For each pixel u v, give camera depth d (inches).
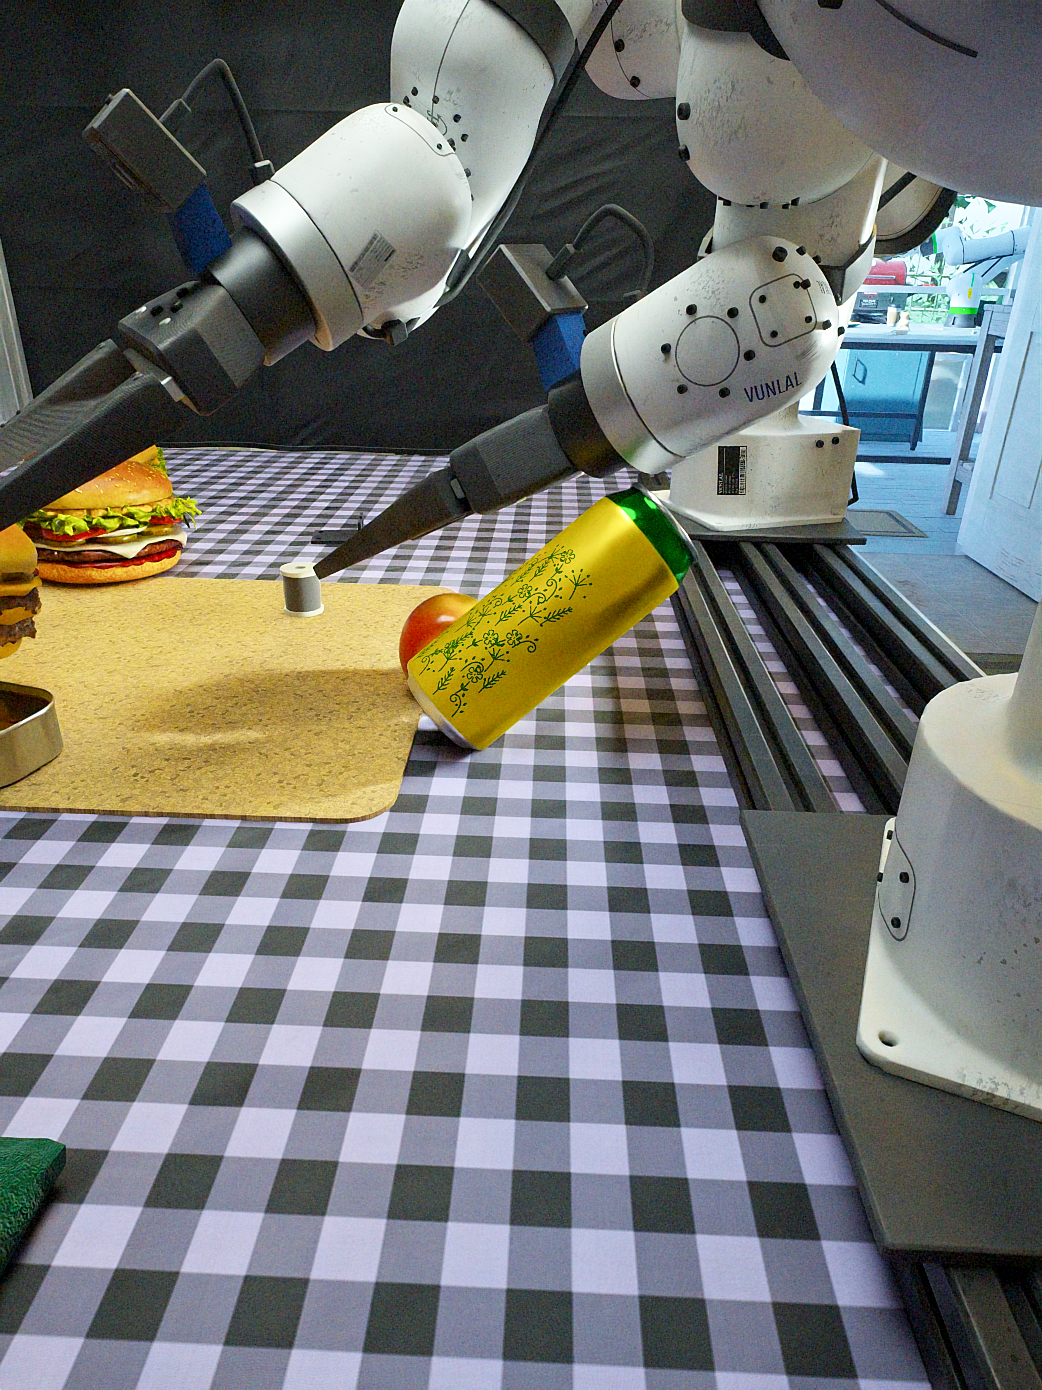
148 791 16.64
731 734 17.58
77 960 12.78
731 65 13.32
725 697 18.41
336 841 15.54
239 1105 10.64
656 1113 10.67
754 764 15.85
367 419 46.81
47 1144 9.57
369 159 16.34
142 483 26.62
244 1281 8.81
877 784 16.71
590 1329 8.48
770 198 14.60
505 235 43.00
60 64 40.71
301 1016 11.92
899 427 223.86
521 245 17.80
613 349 16.52
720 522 29.42
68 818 16.00
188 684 20.87
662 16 19.82
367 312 17.57
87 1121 10.40
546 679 17.41
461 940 13.33
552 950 13.18
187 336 15.08
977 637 104.73
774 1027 11.92
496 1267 8.99
